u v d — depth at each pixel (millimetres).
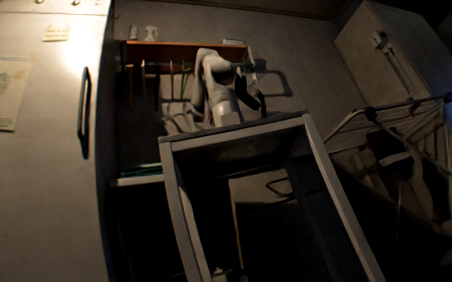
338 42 2720
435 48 2591
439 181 1808
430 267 1306
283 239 880
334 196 634
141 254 890
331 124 2038
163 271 894
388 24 2341
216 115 796
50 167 509
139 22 1683
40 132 539
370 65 2379
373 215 1546
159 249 950
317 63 2432
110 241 579
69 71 701
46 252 380
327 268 747
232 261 993
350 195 1573
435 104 1762
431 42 2639
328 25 2962
